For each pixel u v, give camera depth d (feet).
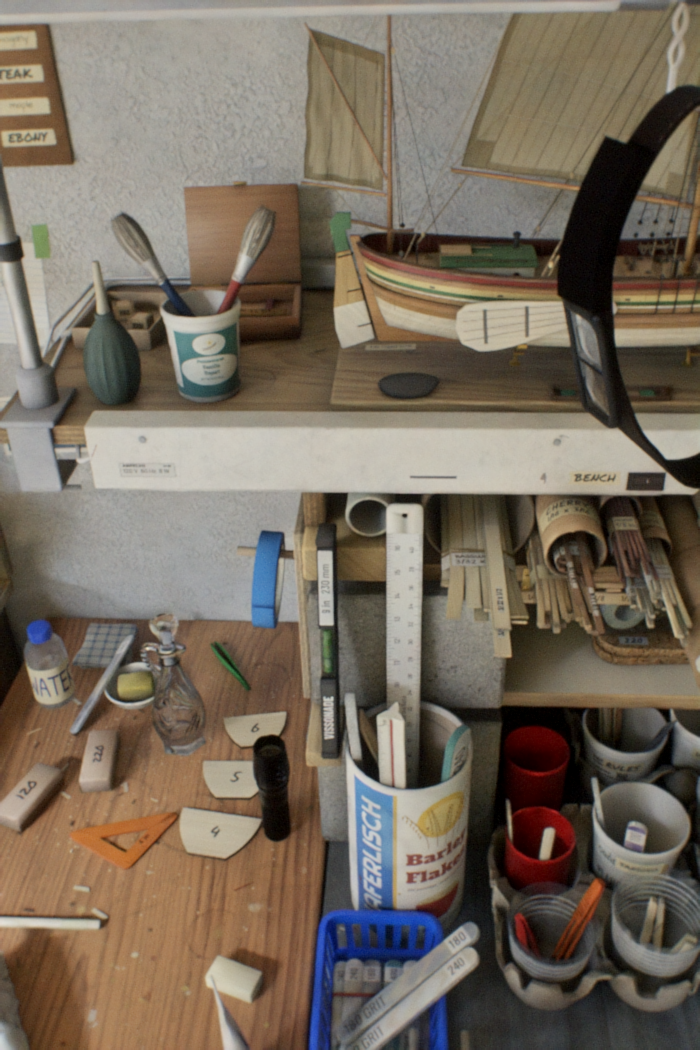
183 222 3.731
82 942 3.332
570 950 3.149
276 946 3.304
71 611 4.831
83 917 3.414
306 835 3.689
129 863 3.584
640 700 3.322
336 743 3.043
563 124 2.753
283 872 3.552
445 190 3.608
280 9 1.451
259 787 3.513
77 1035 3.058
